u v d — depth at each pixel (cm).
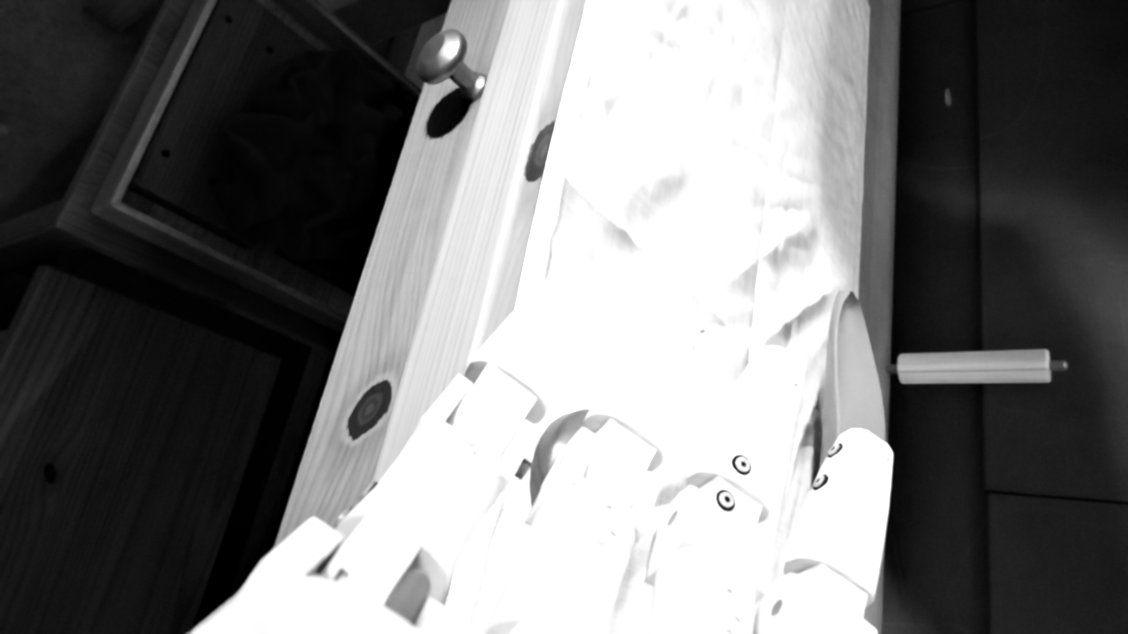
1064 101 52.5
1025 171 51.9
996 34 57.4
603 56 23.2
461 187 20.9
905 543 46.9
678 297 26.0
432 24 111.2
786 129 36.1
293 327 69.8
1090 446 43.3
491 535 17.6
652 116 25.5
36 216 61.0
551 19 21.8
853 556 11.6
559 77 21.4
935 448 48.3
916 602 45.2
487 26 29.4
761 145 33.3
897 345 52.3
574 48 22.1
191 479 65.6
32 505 55.9
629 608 22.1
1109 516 41.4
